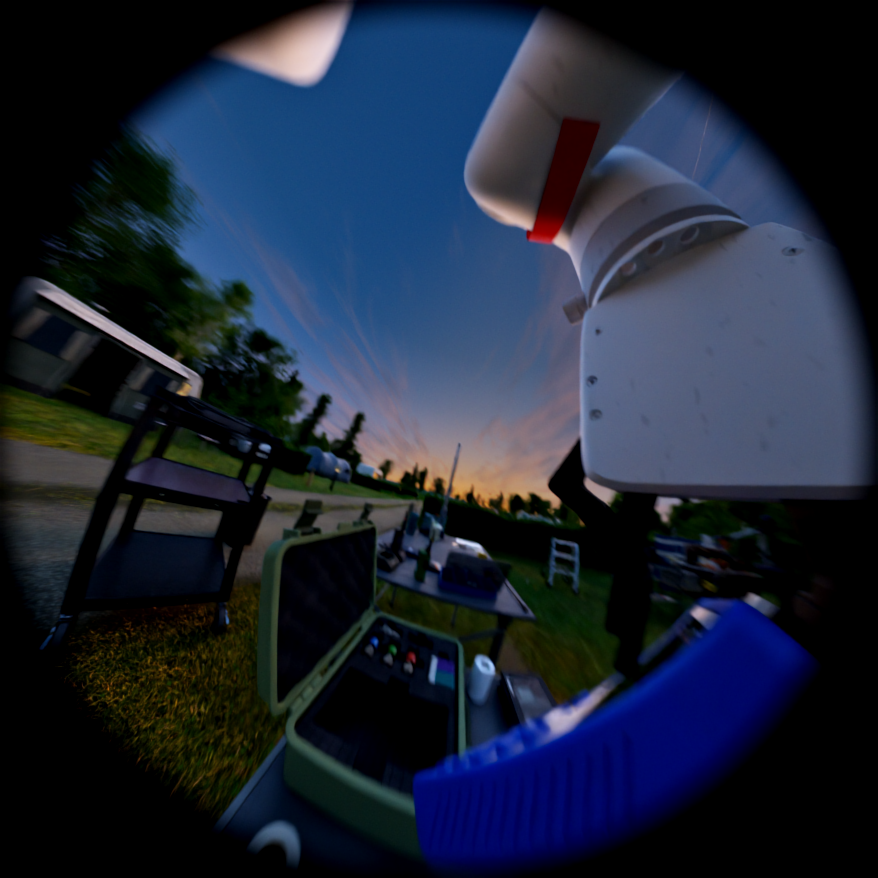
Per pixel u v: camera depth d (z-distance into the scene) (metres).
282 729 0.306
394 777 0.088
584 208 0.070
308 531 0.235
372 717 0.175
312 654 0.187
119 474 0.331
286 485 4.581
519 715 0.190
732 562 1.361
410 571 0.609
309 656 0.184
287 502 3.139
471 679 0.269
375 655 0.250
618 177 0.050
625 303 0.059
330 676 0.183
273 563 0.165
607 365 0.066
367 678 0.204
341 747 0.104
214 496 0.633
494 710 0.224
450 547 1.123
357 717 0.169
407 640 0.309
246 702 0.332
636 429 0.053
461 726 0.150
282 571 0.177
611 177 0.053
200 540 0.817
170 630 0.391
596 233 0.064
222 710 0.276
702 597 1.278
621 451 0.057
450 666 0.260
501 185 0.072
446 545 1.152
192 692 0.271
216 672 0.367
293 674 0.147
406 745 0.145
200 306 7.483
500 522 4.277
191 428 0.547
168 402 0.452
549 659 0.894
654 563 1.573
